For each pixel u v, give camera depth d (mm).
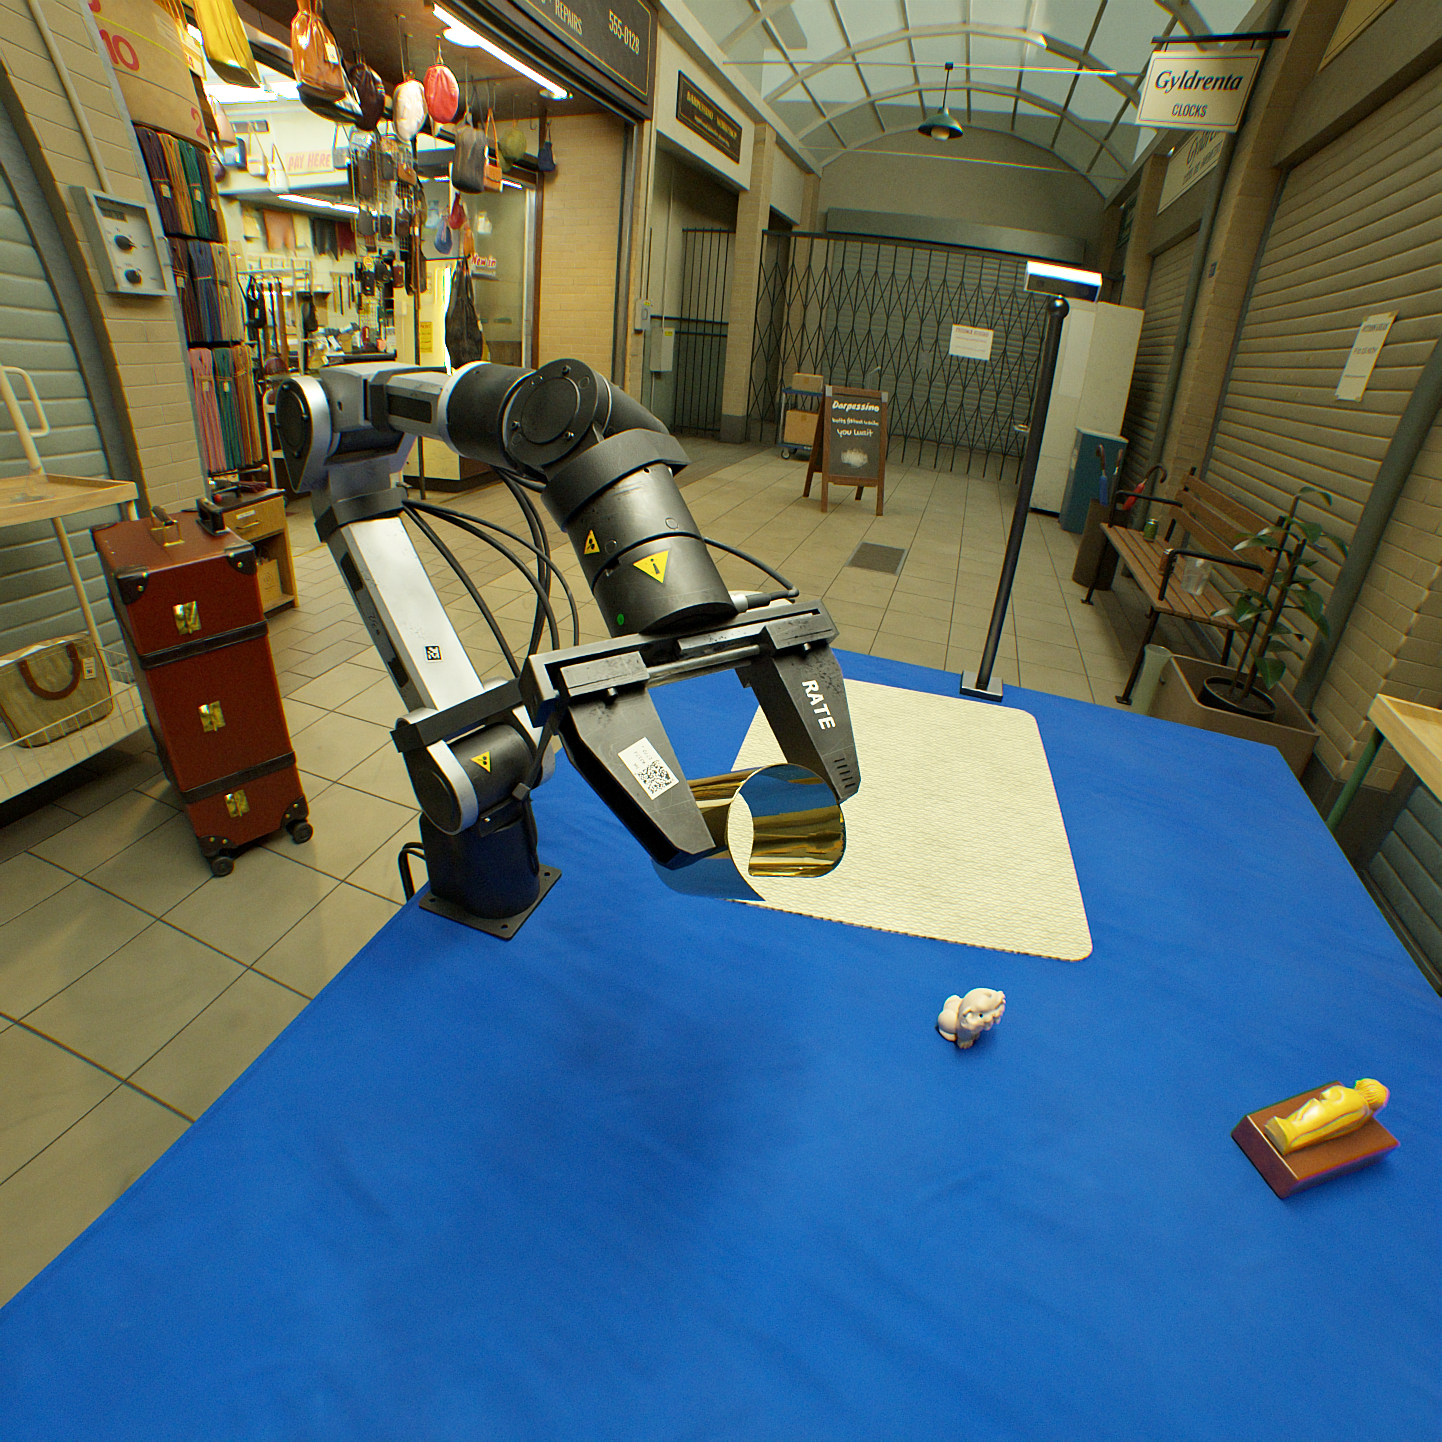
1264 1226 378
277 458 4402
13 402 1558
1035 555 4696
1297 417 2679
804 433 6836
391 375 417
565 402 337
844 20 5022
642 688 304
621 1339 318
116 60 1790
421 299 4301
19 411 1573
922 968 570
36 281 1645
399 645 505
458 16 2818
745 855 674
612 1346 314
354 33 3117
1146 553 3267
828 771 322
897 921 612
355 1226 348
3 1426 271
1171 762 898
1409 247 2060
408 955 531
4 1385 281
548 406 341
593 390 331
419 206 3744
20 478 1593
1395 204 2175
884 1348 321
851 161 7996
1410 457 1586
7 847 1503
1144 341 5701
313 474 474
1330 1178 400
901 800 771
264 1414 276
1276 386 2920
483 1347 306
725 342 8906
